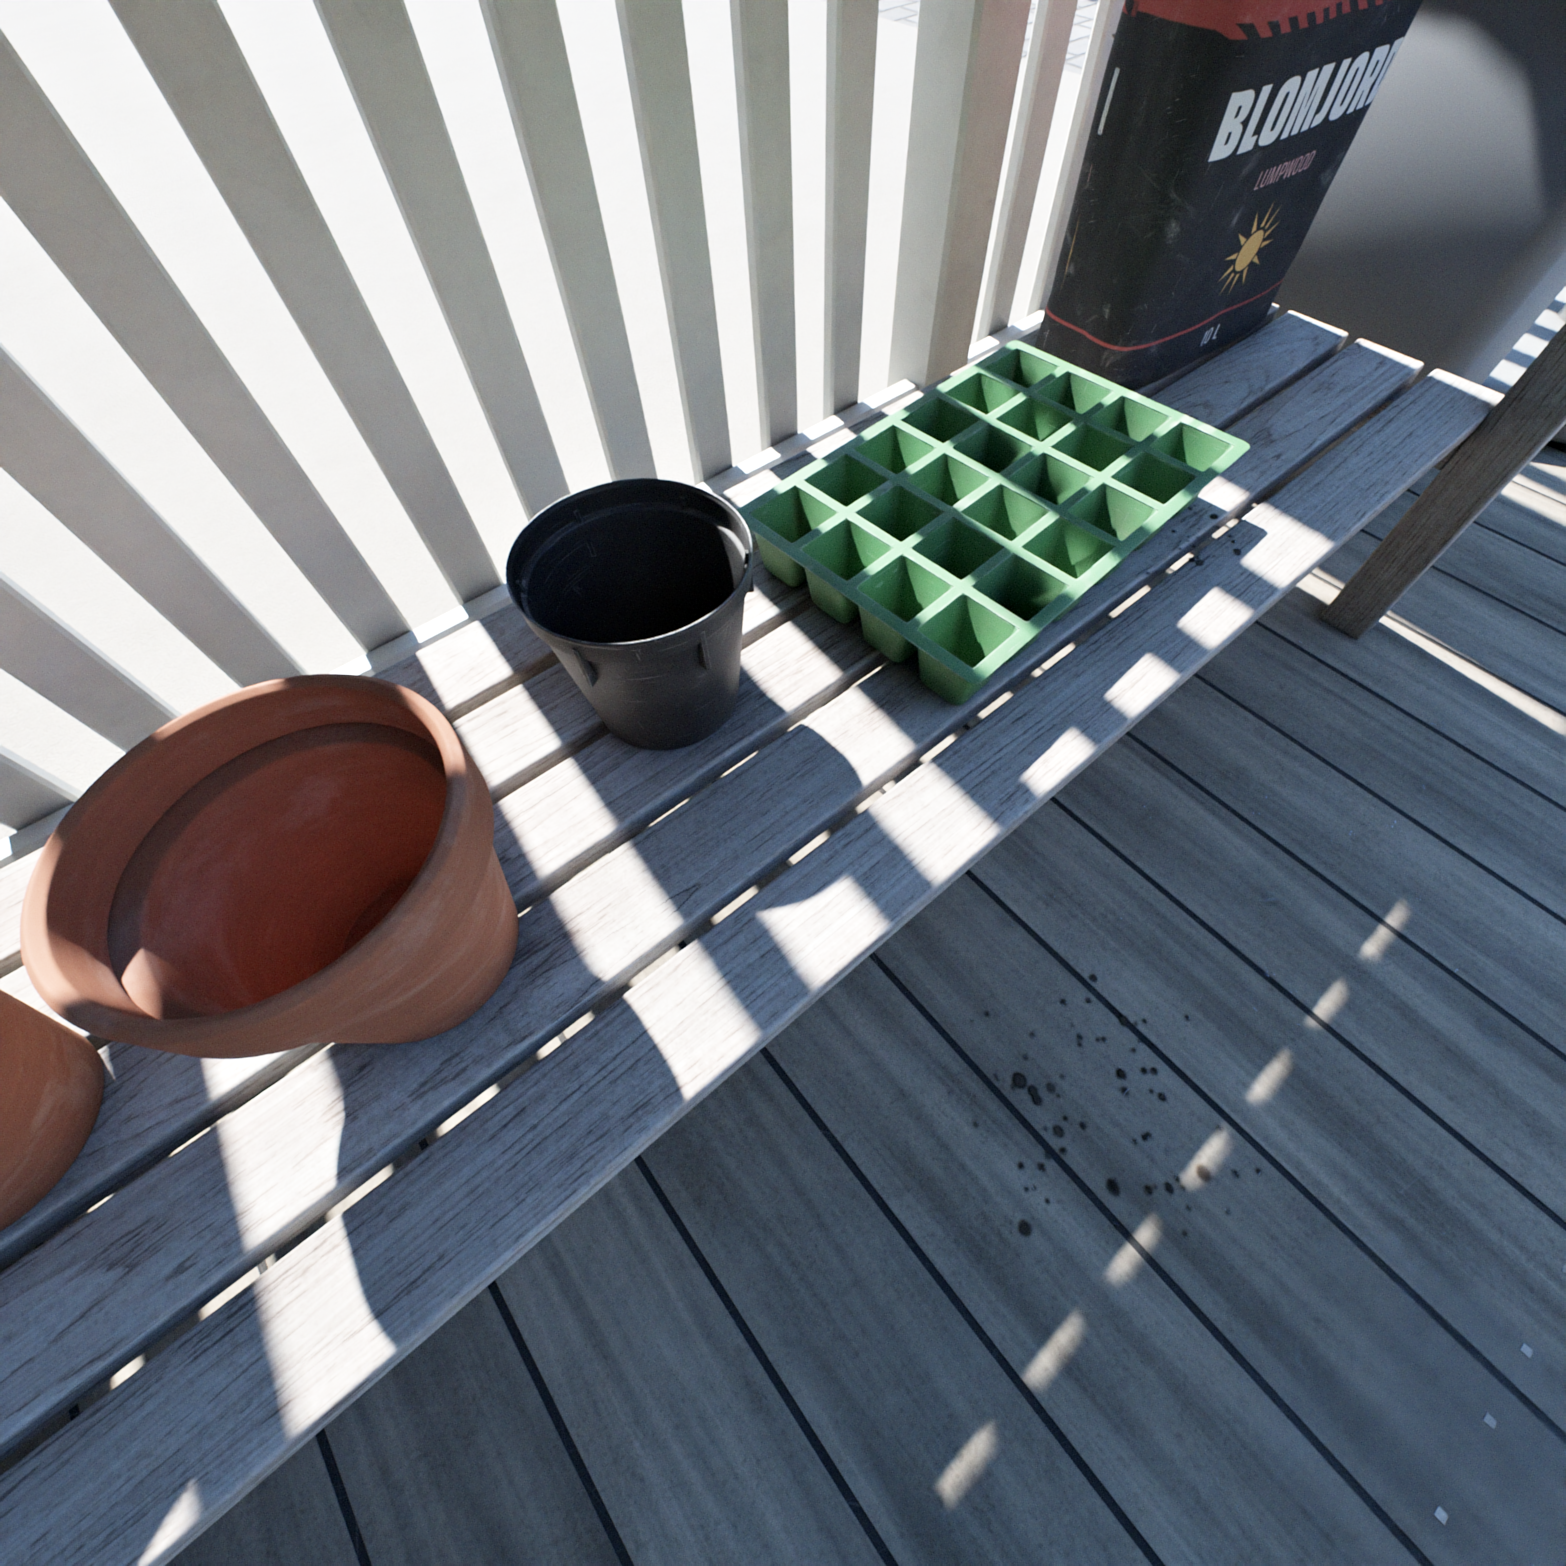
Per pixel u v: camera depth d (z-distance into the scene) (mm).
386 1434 470
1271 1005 607
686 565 449
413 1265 310
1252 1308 498
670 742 442
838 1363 485
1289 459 602
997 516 530
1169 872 674
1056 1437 464
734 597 362
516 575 381
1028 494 505
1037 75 684
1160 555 542
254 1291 306
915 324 778
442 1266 309
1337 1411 468
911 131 658
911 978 625
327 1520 448
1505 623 836
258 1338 297
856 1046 595
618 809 430
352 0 374
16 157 338
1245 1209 529
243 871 329
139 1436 281
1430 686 789
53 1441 281
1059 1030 599
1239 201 549
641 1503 450
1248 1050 588
